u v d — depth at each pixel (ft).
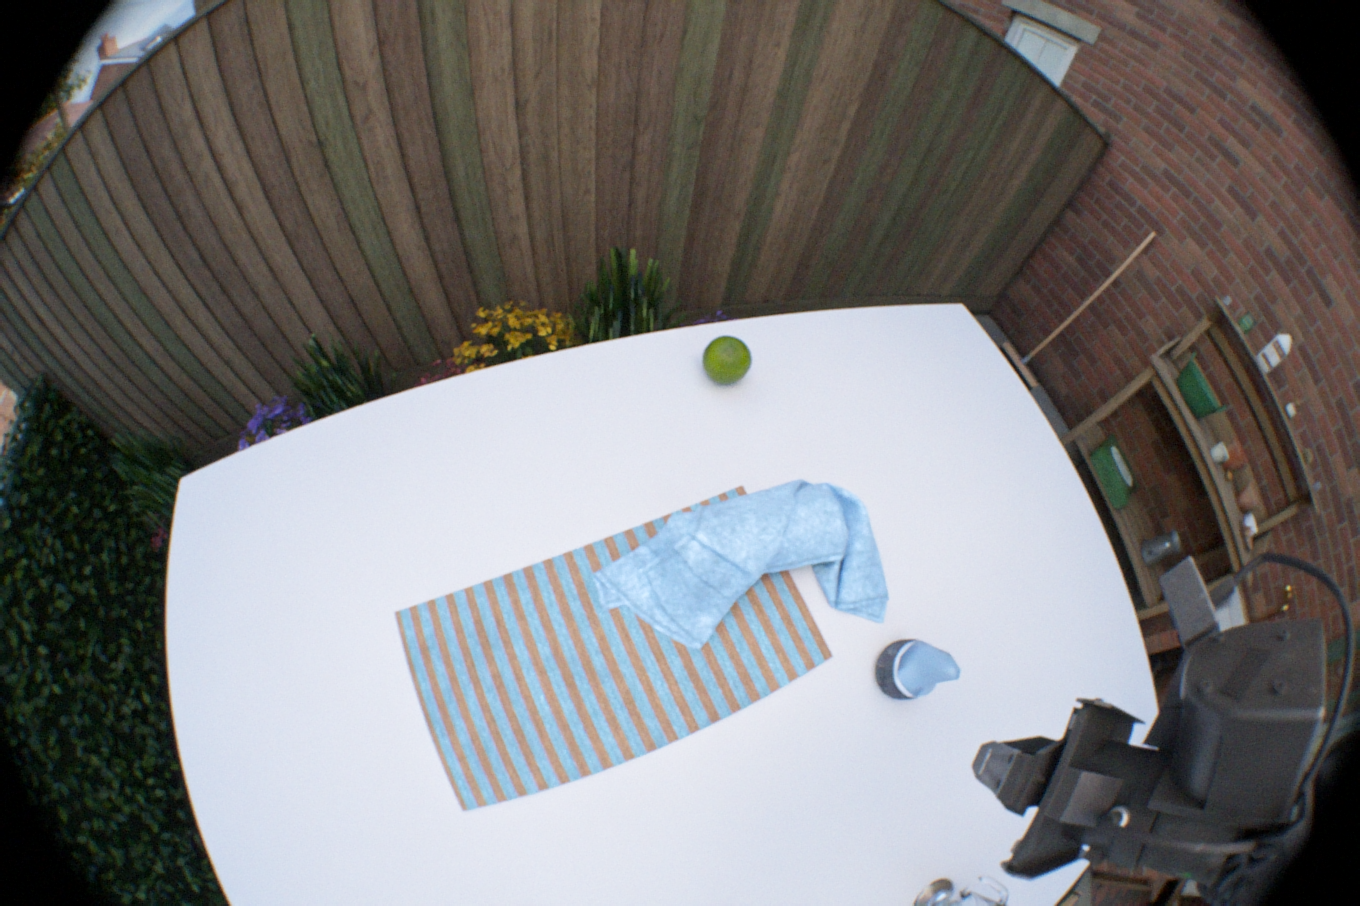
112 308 1.136
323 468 1.506
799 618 1.487
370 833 0.850
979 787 1.168
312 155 1.732
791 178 3.629
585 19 1.754
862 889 0.957
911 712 1.344
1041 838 0.274
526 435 1.724
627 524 1.600
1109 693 1.369
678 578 1.369
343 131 1.730
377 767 1.000
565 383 1.875
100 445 1.665
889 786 1.190
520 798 1.065
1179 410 2.892
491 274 3.595
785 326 2.248
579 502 1.616
